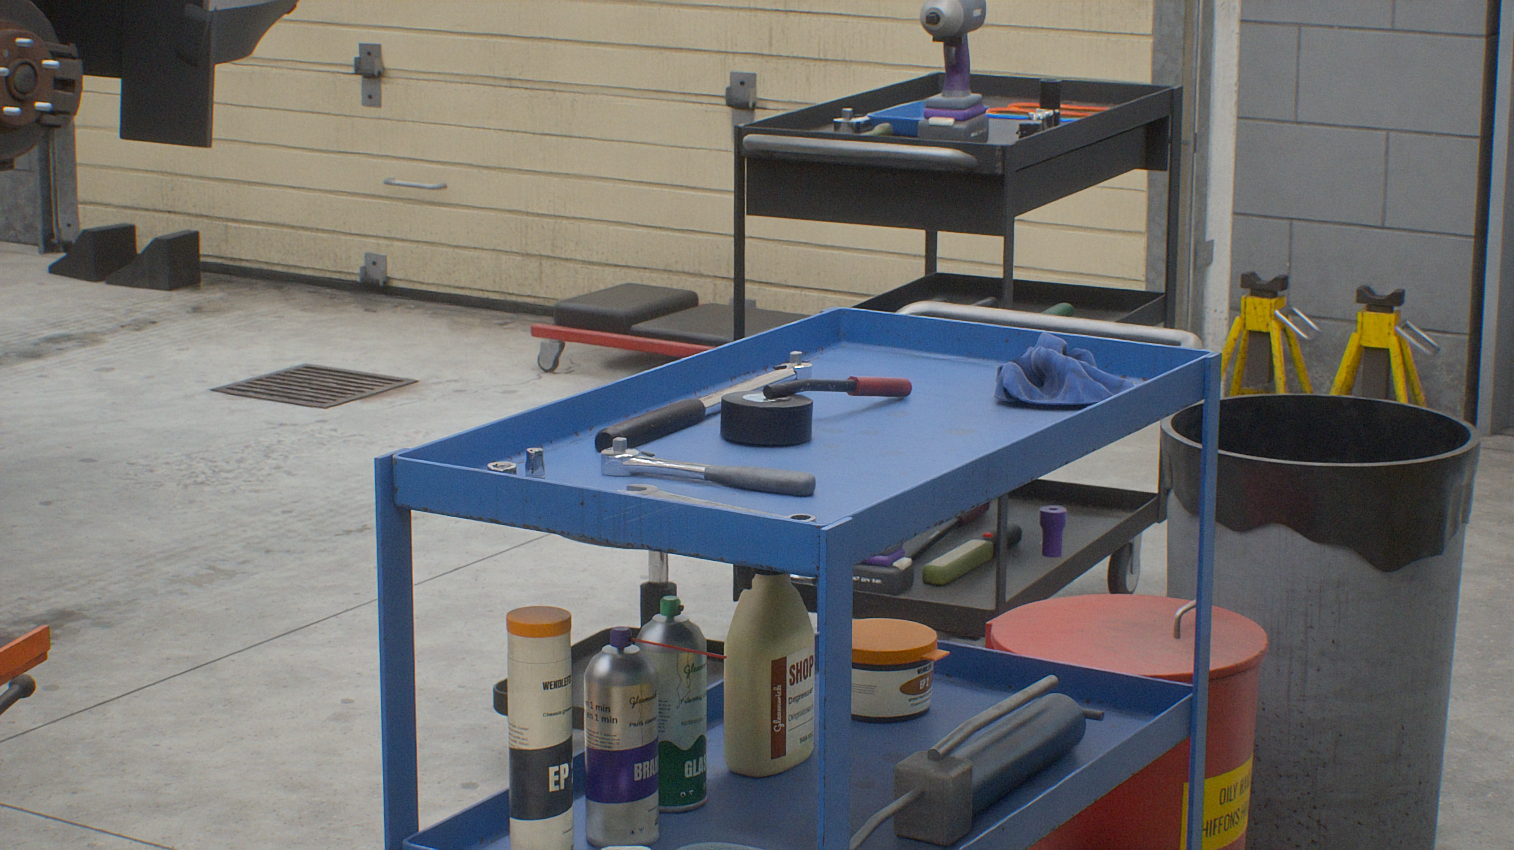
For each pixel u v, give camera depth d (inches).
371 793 168.21
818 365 122.56
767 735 114.68
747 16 276.94
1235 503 148.29
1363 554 147.17
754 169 179.51
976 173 172.50
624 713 106.81
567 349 281.86
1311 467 145.97
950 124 178.66
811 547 93.43
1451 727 179.52
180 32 201.65
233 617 200.04
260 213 312.23
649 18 282.57
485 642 195.02
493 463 102.31
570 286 293.33
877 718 121.36
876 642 121.52
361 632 196.98
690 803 111.78
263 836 161.80
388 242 304.31
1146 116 192.56
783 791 113.93
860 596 181.25
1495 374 249.40
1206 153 256.65
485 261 298.16
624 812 107.65
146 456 241.98
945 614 179.04
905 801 107.05
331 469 238.16
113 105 320.06
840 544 93.40
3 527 221.30
